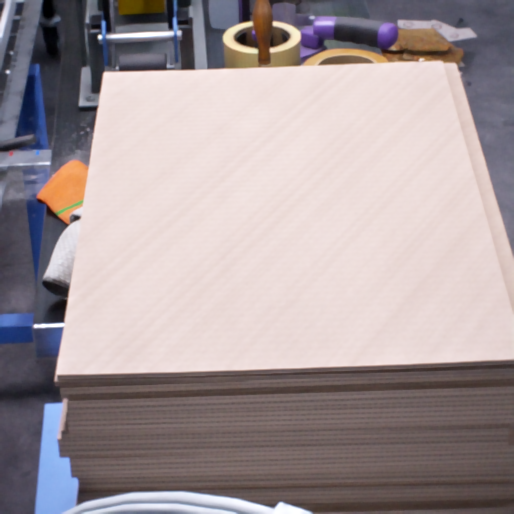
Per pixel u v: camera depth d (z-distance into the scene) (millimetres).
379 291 1008
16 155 2013
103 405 952
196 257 1050
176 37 1915
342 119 1217
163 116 1231
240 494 1004
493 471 997
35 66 2491
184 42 1954
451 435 976
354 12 2201
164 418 962
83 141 1887
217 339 968
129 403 951
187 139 1196
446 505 1007
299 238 1068
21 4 2694
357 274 1026
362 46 2102
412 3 4379
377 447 981
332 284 1017
